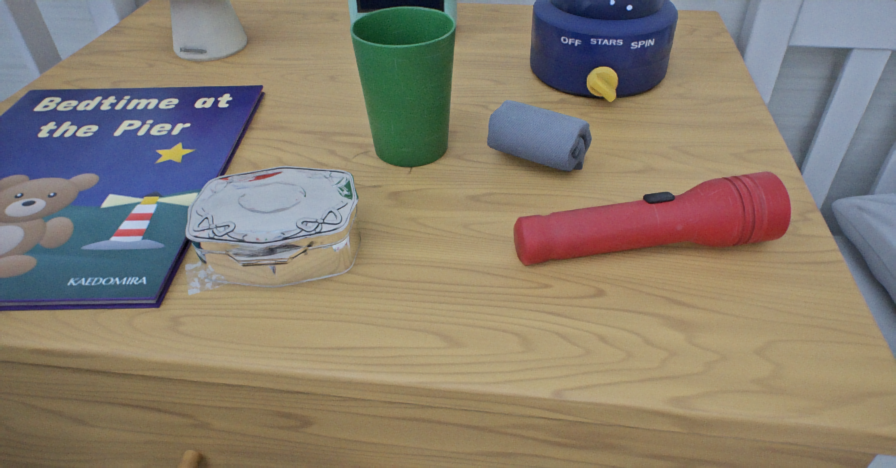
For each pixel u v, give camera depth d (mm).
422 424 364
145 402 390
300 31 698
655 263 395
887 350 339
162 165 475
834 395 317
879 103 793
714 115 537
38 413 417
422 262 399
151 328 360
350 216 380
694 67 610
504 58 633
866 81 732
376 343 349
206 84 601
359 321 361
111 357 350
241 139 517
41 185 458
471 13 730
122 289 372
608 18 525
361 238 419
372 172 479
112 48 672
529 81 592
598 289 378
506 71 610
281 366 338
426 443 376
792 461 339
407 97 439
